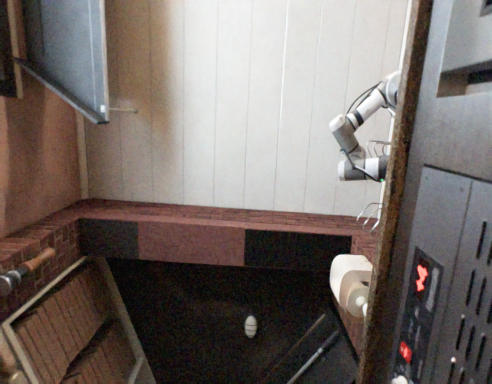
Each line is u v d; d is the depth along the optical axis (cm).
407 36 56.9
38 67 157.1
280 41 198.3
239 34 197.3
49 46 155.0
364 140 212.2
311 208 222.7
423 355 51.0
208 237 184.7
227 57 200.2
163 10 194.0
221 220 191.8
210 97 205.6
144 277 222.9
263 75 202.7
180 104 206.5
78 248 183.1
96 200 215.5
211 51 199.4
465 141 43.9
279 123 209.7
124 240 185.1
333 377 175.4
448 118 47.8
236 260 188.0
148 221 182.3
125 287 224.5
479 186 40.6
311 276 223.3
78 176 210.2
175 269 221.6
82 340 170.9
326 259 188.4
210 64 201.1
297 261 188.6
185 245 185.7
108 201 215.4
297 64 201.3
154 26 196.0
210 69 201.7
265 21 195.7
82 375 165.4
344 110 208.1
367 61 201.2
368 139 212.1
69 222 172.0
